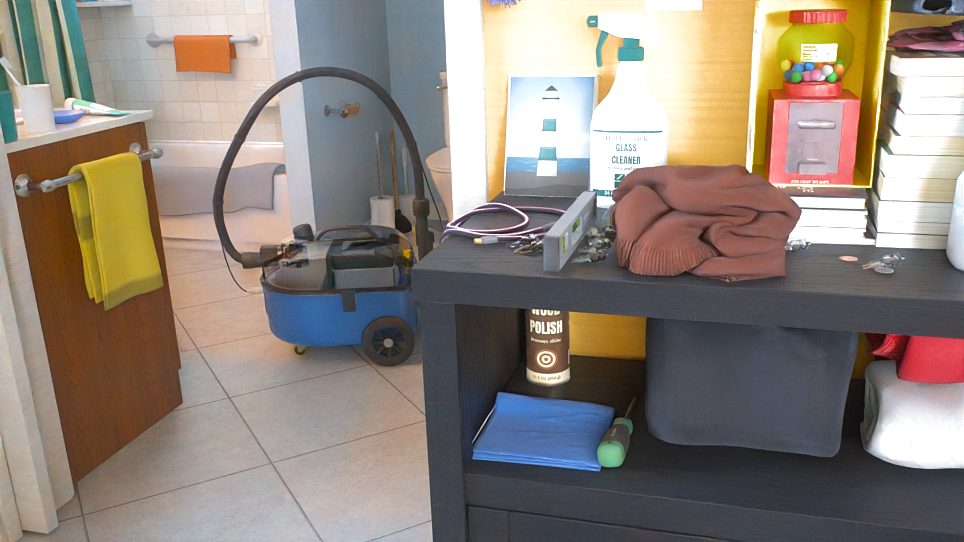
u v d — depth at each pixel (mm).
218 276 3841
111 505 2152
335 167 3944
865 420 1152
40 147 2079
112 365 2362
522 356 1410
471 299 1010
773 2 1144
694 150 1324
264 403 2654
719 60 1275
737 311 929
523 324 1392
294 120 3671
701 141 1317
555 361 1313
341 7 3910
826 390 1002
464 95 1381
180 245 4263
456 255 1061
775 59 1164
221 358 2988
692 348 1061
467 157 1410
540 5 1321
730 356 1049
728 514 1017
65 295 2183
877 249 1031
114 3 4654
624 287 955
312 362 2932
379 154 4145
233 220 4105
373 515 2077
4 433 1965
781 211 960
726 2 1249
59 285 2162
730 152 1310
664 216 972
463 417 1085
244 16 4589
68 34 3877
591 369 1376
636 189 995
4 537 1996
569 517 1077
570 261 1025
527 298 990
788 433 1034
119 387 2394
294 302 2828
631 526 1061
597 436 1166
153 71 4835
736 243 921
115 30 4823
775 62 1165
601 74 1327
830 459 1102
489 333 1221
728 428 1052
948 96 972
